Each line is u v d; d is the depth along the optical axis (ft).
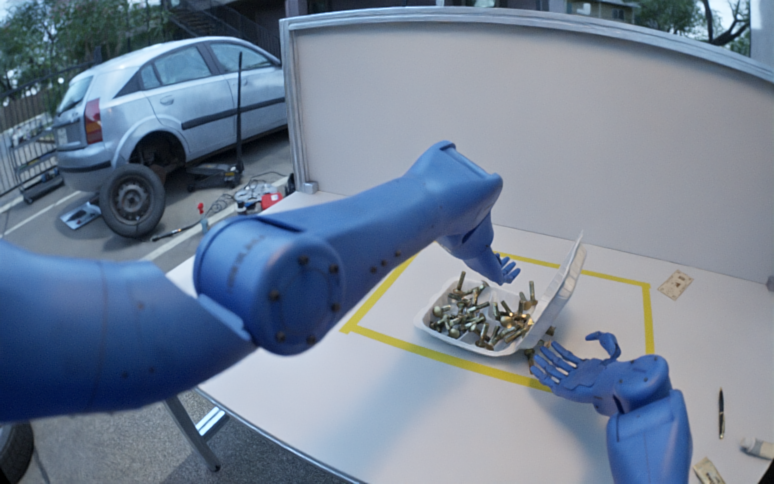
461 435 1.917
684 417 0.934
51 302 0.460
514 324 2.419
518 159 3.552
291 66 4.128
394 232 1.163
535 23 2.809
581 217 3.472
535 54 3.046
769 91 1.977
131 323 0.574
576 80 2.970
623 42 2.606
